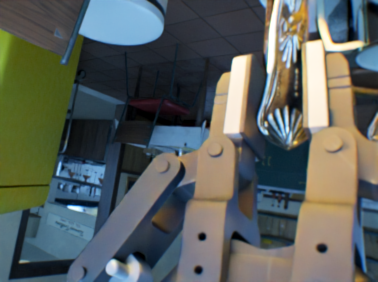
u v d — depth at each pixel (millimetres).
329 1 433
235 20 1985
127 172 4851
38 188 1695
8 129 1280
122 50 2789
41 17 645
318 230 74
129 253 114
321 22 344
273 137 119
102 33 1048
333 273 67
